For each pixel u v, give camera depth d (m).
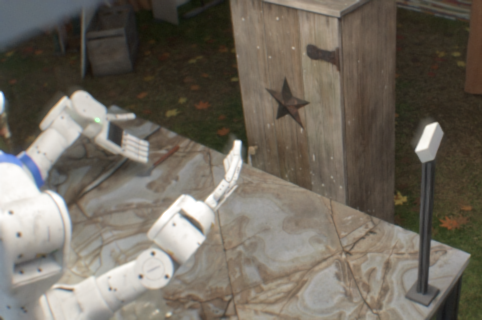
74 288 1.062
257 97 2.098
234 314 1.311
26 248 0.837
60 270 0.928
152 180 1.720
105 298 1.065
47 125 1.417
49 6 0.200
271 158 2.217
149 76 4.008
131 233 1.521
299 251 1.496
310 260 1.470
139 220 1.567
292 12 1.833
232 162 1.223
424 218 1.251
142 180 1.718
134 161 1.798
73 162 1.781
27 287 0.869
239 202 1.651
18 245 0.821
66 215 0.907
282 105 2.035
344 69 1.869
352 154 2.067
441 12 5.011
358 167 2.133
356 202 2.194
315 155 2.084
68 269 1.388
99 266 1.408
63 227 0.900
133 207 1.612
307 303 1.351
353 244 1.523
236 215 1.604
